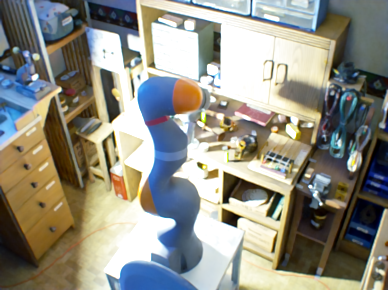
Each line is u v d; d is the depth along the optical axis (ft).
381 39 6.382
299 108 6.784
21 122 6.399
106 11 9.086
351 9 6.355
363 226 7.513
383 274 5.080
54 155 9.393
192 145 6.741
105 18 9.229
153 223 6.558
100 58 7.650
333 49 5.869
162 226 5.628
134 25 8.910
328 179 6.304
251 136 7.230
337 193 6.287
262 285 7.688
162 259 5.581
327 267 7.932
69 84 8.660
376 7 6.133
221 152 7.112
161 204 5.120
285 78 6.585
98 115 9.693
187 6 6.728
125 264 4.608
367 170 7.460
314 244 8.339
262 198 7.660
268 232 7.687
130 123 7.743
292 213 7.370
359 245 7.816
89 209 9.124
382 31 6.299
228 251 6.148
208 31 7.409
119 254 6.136
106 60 7.596
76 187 9.619
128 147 8.407
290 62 6.367
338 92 5.969
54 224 7.959
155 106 4.561
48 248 8.341
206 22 7.410
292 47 6.197
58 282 7.781
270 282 7.730
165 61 7.864
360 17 6.354
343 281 7.693
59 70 9.660
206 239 6.316
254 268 7.964
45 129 8.876
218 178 8.044
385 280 5.124
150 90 4.528
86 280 7.815
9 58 8.297
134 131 7.589
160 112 4.609
